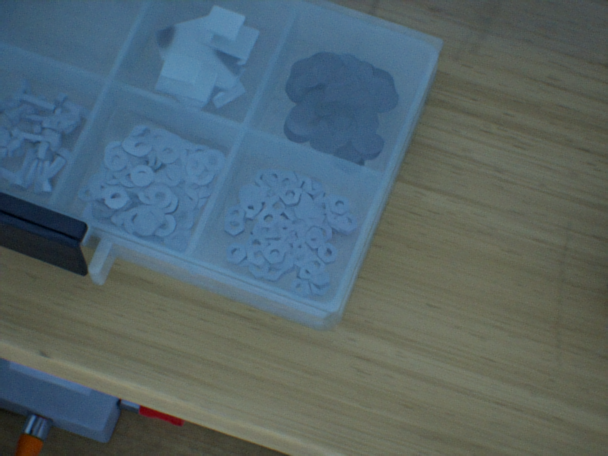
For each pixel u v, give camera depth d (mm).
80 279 478
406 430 462
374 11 510
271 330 473
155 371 468
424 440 461
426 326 473
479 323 474
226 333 472
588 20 509
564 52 505
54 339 472
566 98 499
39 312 475
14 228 454
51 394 939
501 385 467
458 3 511
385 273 479
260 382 467
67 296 476
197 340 472
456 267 480
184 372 468
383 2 511
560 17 510
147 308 475
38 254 469
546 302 476
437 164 491
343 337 472
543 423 463
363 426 462
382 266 480
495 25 508
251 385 467
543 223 485
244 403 465
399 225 484
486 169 491
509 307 475
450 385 467
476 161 492
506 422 463
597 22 509
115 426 965
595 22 509
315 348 471
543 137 495
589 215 486
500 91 500
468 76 502
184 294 477
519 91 500
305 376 468
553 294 477
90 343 471
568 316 474
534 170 491
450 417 463
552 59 504
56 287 477
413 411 464
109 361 469
